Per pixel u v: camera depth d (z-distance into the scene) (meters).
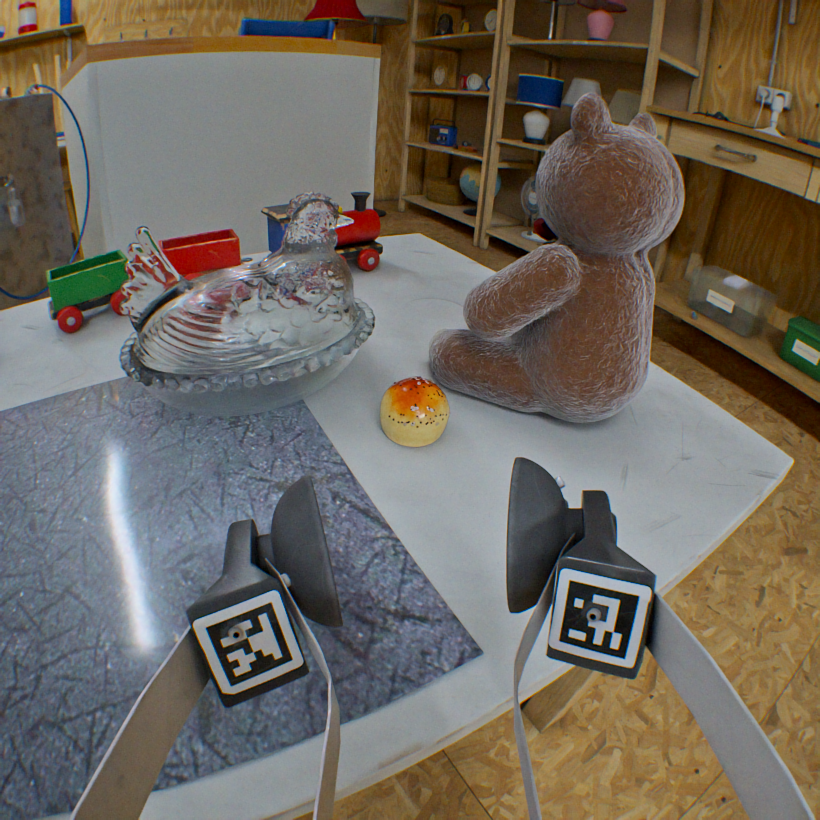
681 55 1.563
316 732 0.160
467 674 0.187
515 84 2.451
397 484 0.282
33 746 0.127
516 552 0.100
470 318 0.303
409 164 3.451
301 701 0.170
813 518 1.006
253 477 0.275
